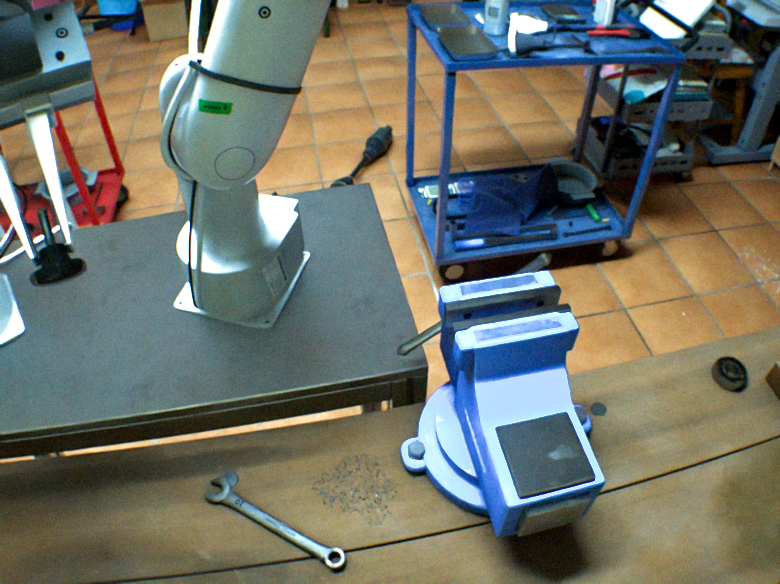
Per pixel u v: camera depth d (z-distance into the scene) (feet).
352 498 1.637
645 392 1.894
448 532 1.584
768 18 6.428
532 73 10.360
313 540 1.528
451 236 6.243
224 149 1.374
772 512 1.552
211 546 1.522
